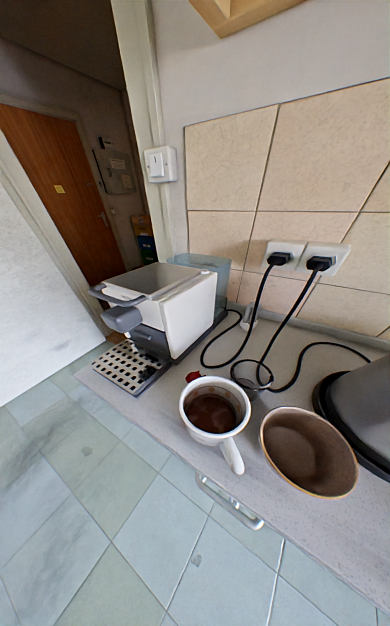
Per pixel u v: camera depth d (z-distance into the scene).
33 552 0.626
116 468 0.817
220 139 0.293
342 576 0.156
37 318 1.038
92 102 1.755
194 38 0.241
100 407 1.059
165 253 0.515
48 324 1.102
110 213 2.337
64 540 0.647
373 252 0.289
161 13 0.242
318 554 0.165
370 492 0.199
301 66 0.215
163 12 0.240
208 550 0.621
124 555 0.617
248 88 0.246
